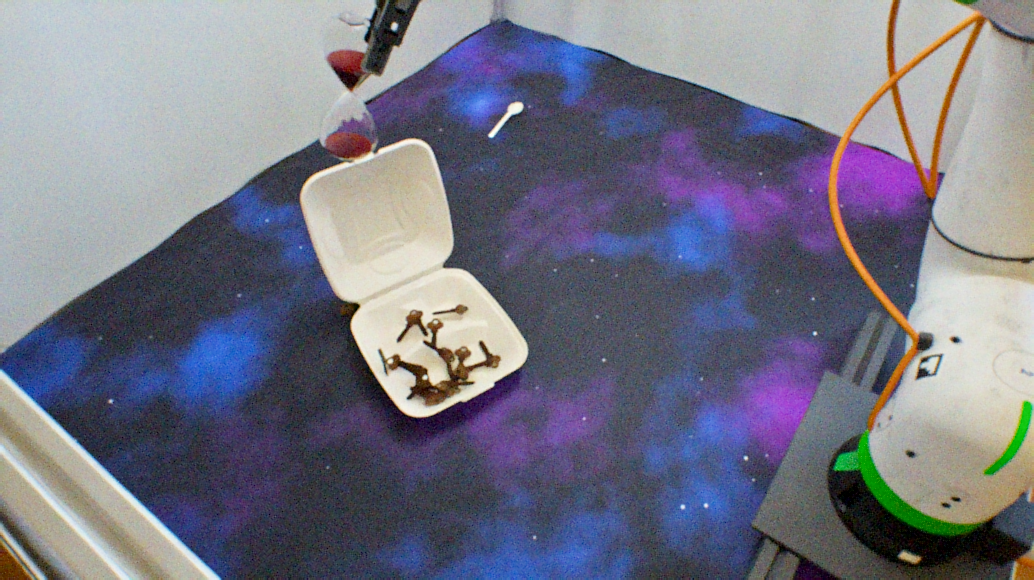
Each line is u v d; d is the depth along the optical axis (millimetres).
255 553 745
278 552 746
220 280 1017
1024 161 560
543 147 1236
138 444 834
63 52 829
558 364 915
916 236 1082
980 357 569
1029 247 601
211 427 850
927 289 683
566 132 1267
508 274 1026
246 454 825
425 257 963
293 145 1216
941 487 596
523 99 1340
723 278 1021
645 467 815
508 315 972
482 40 1496
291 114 1177
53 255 937
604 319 967
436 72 1407
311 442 836
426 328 927
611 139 1253
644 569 734
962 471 569
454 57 1448
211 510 778
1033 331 578
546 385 893
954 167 626
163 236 1071
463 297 973
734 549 749
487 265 1038
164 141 1007
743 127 1279
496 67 1421
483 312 947
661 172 1189
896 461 630
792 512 729
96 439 838
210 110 1043
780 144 1244
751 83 1301
